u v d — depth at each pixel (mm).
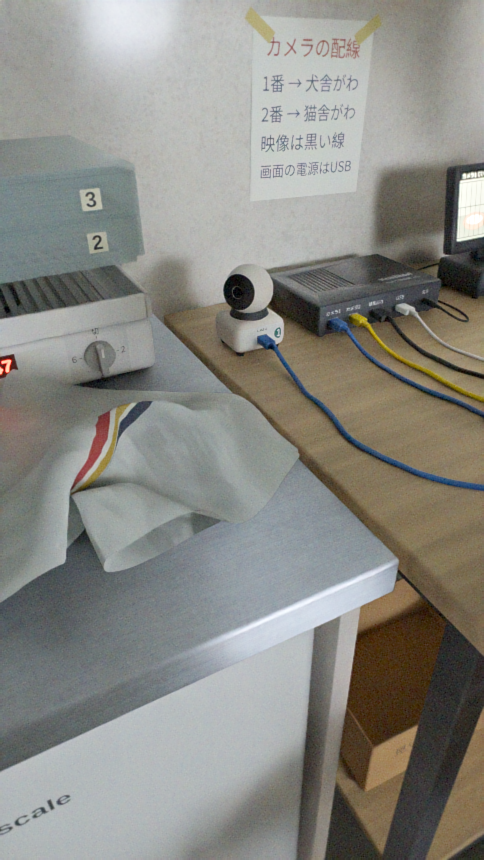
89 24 644
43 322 490
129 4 652
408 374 683
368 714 989
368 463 538
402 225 982
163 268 825
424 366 699
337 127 838
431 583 427
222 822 497
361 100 835
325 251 937
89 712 291
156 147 740
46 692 288
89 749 357
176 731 392
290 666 418
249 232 859
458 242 845
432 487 507
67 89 665
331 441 570
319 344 757
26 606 333
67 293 593
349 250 958
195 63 713
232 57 728
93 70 667
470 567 429
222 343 766
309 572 350
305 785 602
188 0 676
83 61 659
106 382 558
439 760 536
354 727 858
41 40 632
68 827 390
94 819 400
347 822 997
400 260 1018
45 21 625
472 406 608
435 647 1096
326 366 704
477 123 948
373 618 1102
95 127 697
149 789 414
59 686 290
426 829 625
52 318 492
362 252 972
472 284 867
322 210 897
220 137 771
